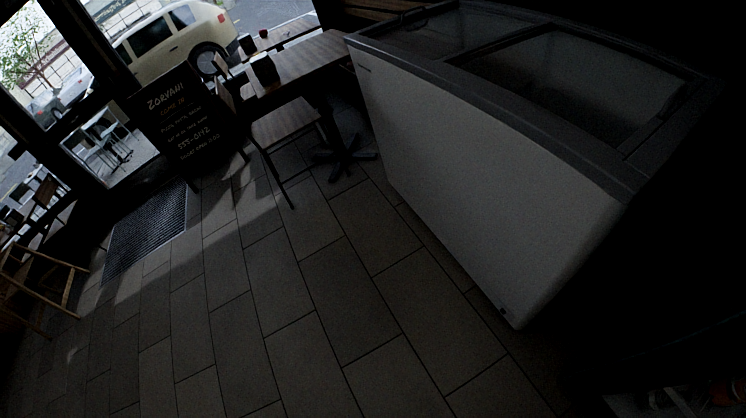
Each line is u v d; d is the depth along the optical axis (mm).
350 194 1621
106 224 2287
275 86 1091
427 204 1130
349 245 1399
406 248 1309
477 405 835
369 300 1191
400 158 1131
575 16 679
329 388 992
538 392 802
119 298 1582
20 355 1474
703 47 396
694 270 513
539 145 415
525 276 673
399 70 712
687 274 545
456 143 662
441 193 928
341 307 1201
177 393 1083
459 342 990
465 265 1085
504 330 971
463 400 858
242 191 1920
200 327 1296
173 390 1096
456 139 652
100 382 1186
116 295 1611
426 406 876
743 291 233
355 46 885
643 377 363
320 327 1164
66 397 1147
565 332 895
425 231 1340
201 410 1014
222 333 1248
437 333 1033
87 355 1330
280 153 2094
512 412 787
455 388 891
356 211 1528
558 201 435
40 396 1174
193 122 1832
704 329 271
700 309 330
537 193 479
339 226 1492
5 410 1122
